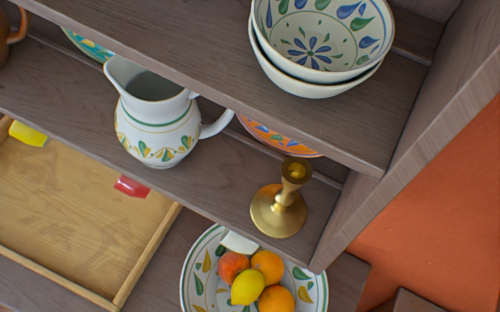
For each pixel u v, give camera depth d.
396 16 0.518
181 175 0.740
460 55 0.363
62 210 1.078
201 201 0.723
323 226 0.726
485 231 0.806
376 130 0.444
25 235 1.043
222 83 0.450
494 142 0.640
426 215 0.848
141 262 0.993
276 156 0.768
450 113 0.329
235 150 0.773
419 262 0.997
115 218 1.082
